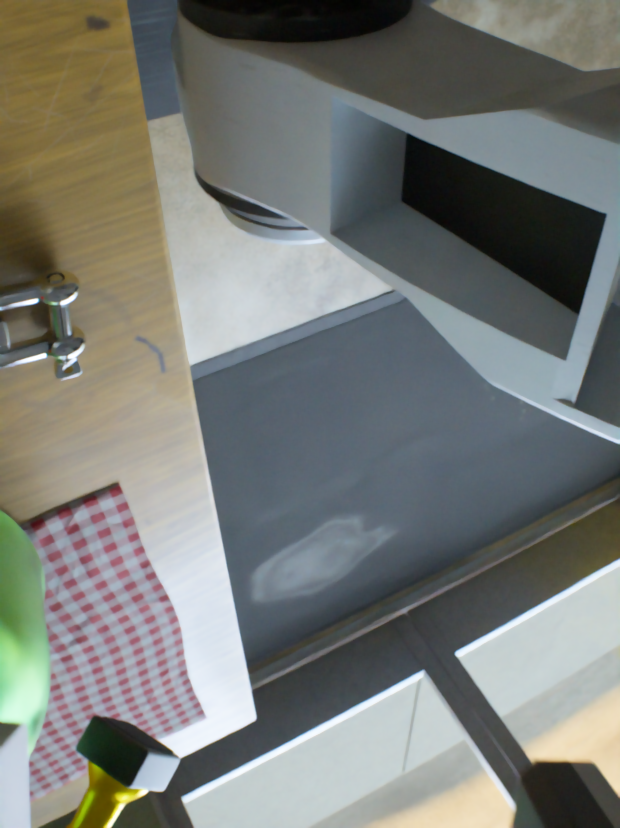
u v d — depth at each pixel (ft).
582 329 1.239
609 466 8.824
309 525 6.626
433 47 1.409
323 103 1.370
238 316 4.820
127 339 1.344
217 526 1.801
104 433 1.455
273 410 5.496
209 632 2.075
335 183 1.470
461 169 1.440
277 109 1.468
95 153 1.106
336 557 7.173
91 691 1.987
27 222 1.123
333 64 1.355
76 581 1.681
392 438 6.397
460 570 8.655
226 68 1.487
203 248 4.380
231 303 4.729
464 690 7.938
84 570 1.670
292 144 1.495
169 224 4.178
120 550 1.684
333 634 8.173
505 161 1.154
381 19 1.451
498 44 1.423
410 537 7.601
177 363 1.432
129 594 1.798
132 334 1.343
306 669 8.154
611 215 1.096
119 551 1.684
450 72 1.335
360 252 1.495
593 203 1.100
